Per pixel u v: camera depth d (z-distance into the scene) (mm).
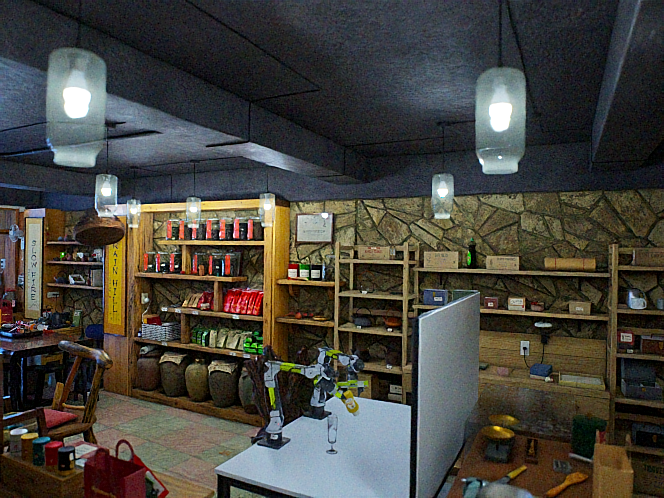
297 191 4920
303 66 2297
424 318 1914
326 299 4834
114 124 3392
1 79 1796
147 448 4230
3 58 1592
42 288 6508
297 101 2848
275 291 4774
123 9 1746
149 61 2152
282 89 2635
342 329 4310
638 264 3346
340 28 1892
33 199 6871
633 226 3599
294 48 2090
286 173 4984
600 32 1866
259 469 2340
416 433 1870
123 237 5758
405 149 4155
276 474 2291
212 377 5019
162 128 2551
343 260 4313
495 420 2326
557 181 3802
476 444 2271
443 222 4286
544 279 3892
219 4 1711
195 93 2426
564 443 2282
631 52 1479
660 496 3220
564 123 3214
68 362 5241
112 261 5846
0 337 5376
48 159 4805
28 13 1650
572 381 3483
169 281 5799
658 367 3509
